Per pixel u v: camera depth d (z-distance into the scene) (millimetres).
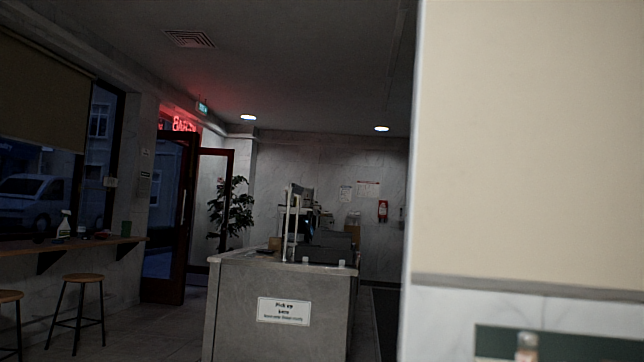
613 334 1006
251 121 7624
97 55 3993
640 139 1036
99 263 4386
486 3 1095
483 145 1066
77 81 4122
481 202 1055
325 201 8129
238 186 7854
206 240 7387
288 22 3521
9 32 3266
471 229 1052
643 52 1052
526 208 1045
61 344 3600
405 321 1047
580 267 1024
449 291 1045
